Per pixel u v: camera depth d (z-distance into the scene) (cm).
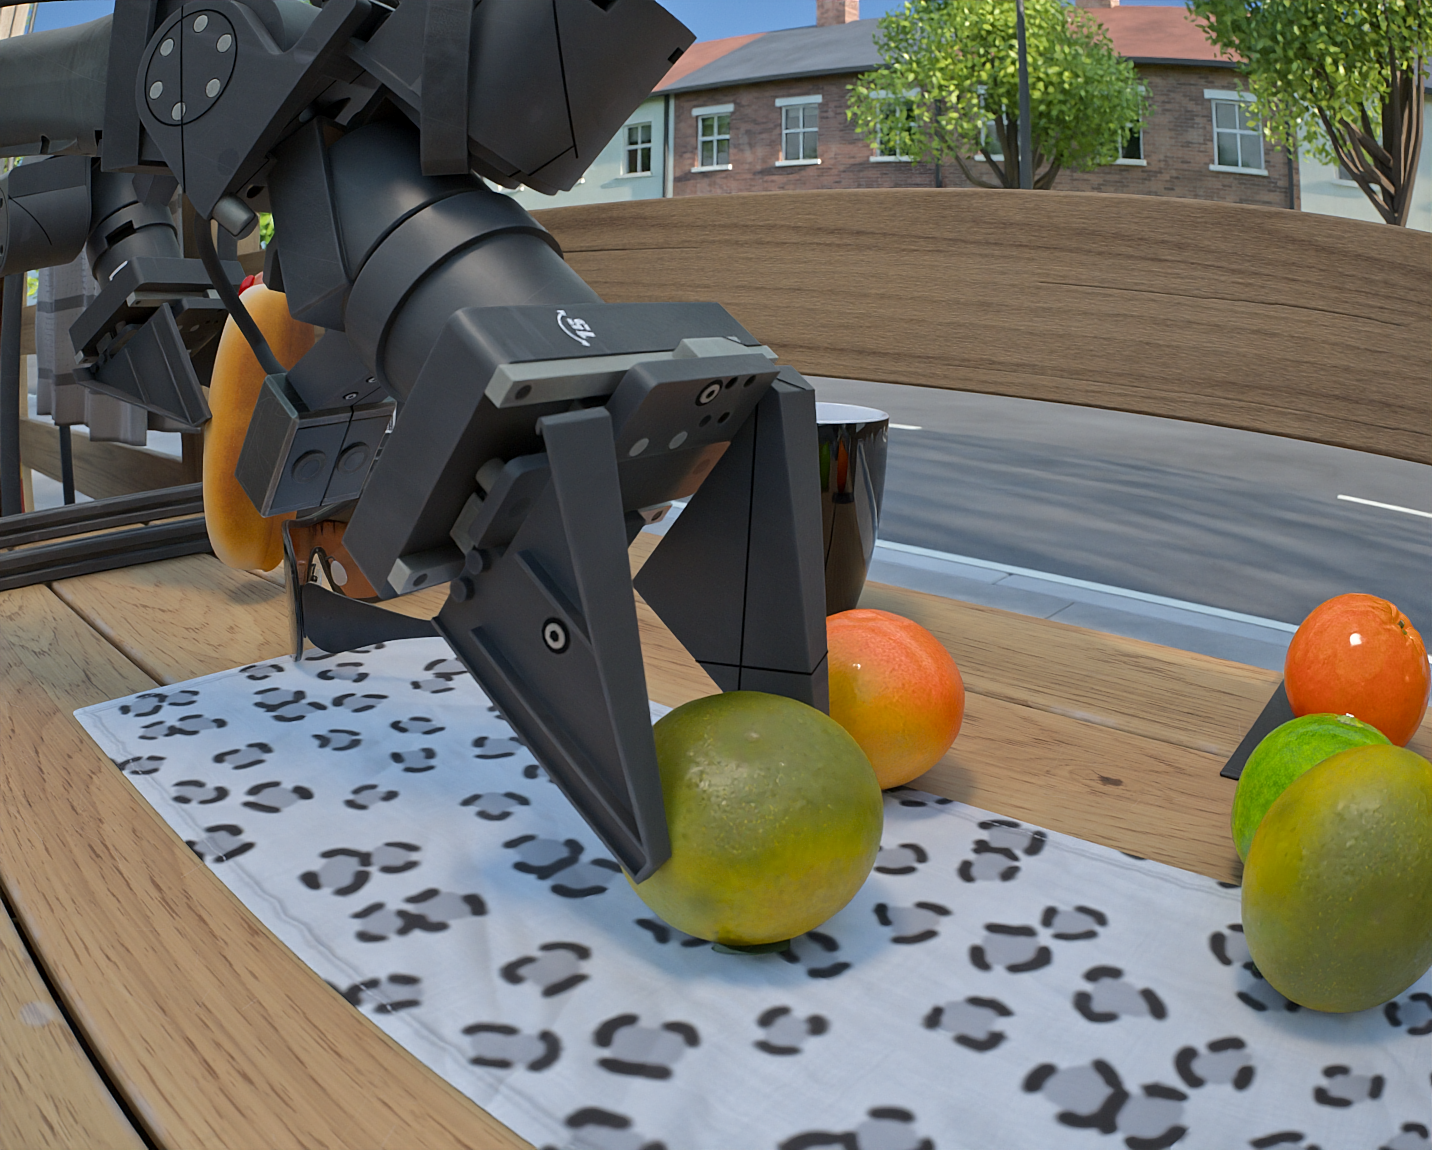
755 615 28.9
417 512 23.4
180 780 33.0
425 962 24.5
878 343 64.4
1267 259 47.2
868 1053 21.5
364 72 27.4
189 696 40.5
